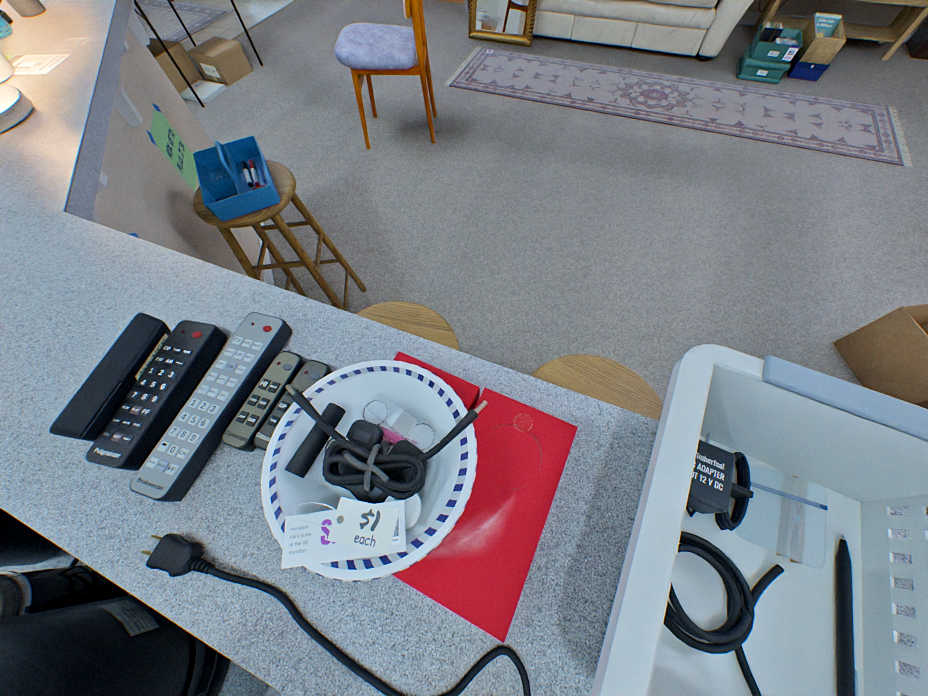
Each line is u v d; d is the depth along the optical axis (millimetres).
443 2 3657
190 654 341
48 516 314
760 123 2404
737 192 2085
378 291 1812
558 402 350
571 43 3102
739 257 1840
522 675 247
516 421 300
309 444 254
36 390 377
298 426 269
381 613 272
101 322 418
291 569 288
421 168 2302
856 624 253
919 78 2628
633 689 168
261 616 273
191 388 364
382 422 280
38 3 908
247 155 1132
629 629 179
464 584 244
